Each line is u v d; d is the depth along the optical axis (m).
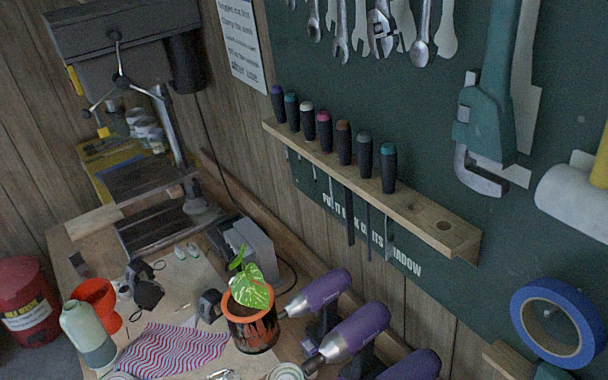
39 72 2.214
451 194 0.703
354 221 1.015
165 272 1.504
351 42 0.761
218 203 1.792
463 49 0.574
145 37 1.296
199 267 1.504
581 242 0.543
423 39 0.563
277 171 1.357
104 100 1.323
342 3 0.678
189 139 2.172
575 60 0.462
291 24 0.902
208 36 1.384
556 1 0.454
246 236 1.353
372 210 0.927
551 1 0.458
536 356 0.691
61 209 2.568
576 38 0.452
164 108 1.477
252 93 1.275
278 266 1.467
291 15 0.888
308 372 0.901
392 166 0.740
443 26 0.586
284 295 1.364
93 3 1.291
